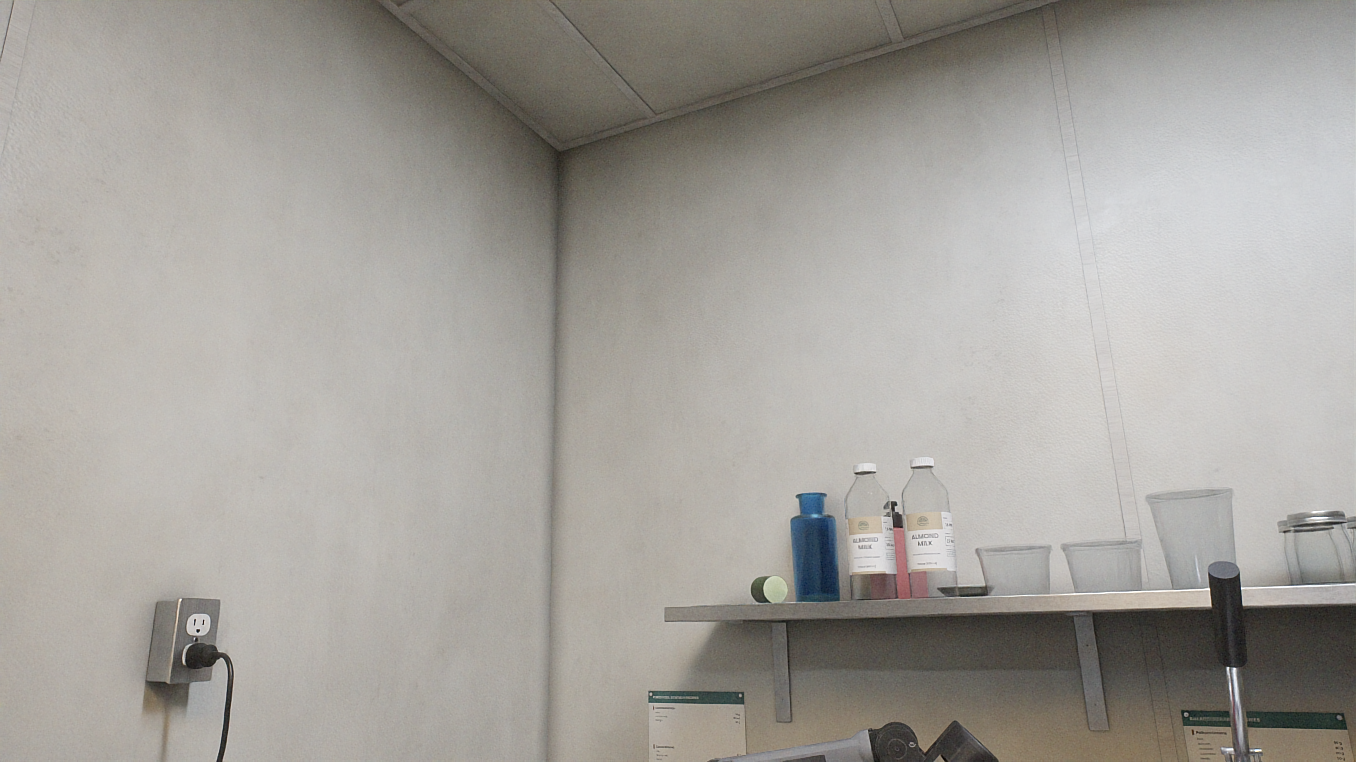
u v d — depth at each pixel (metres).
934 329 1.732
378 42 1.725
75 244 1.144
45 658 1.044
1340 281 1.445
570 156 2.276
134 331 1.198
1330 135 1.502
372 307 1.609
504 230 2.022
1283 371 1.450
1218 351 1.500
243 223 1.382
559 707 1.906
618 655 1.872
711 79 2.020
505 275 2.001
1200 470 1.470
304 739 1.350
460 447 1.776
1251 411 1.457
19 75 1.110
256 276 1.390
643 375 2.013
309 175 1.518
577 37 1.862
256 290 1.386
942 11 1.812
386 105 1.720
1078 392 1.585
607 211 2.177
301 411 1.432
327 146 1.565
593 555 1.958
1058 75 1.741
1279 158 1.529
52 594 1.061
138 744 1.127
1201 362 1.508
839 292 1.843
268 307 1.402
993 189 1.747
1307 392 1.428
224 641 1.254
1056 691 1.487
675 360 1.984
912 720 1.578
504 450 1.906
